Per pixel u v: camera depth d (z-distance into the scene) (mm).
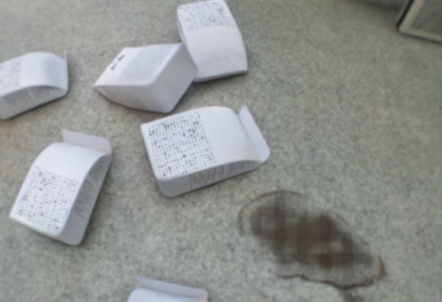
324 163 487
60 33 635
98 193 464
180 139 419
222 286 405
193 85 556
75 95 550
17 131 516
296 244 429
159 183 405
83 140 477
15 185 468
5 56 612
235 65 541
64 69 564
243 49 534
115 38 618
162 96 455
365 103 543
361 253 420
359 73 576
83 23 647
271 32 623
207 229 441
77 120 525
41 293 390
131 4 673
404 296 386
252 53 593
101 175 454
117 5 673
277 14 652
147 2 674
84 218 417
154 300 359
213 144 420
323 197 461
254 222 445
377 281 400
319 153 495
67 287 397
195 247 429
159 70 440
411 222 439
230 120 458
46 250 421
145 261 419
